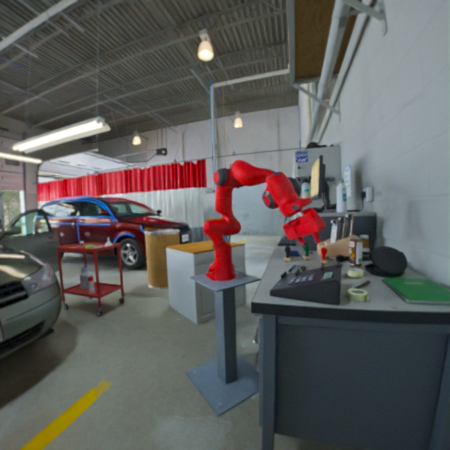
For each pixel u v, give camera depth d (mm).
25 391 1264
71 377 1439
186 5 4467
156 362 1647
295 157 2231
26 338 1355
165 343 1912
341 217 1171
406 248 890
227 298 1379
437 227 675
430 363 535
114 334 2057
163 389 1366
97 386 1370
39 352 1705
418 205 792
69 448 925
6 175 8789
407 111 827
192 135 11260
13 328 1253
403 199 914
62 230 5156
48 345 1819
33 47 4651
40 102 8015
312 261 1078
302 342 647
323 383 633
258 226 10482
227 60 6508
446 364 512
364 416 597
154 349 1821
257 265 4697
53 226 5267
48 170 10643
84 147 12877
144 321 2331
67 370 1510
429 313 480
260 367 696
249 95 8644
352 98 1583
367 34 1149
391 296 593
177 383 1422
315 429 647
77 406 1190
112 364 1610
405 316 499
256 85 7975
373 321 524
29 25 3731
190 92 8227
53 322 1626
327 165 2141
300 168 2224
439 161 651
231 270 1383
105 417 1128
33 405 1161
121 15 4557
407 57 775
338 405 621
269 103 9353
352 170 1713
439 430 505
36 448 905
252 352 1751
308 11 1302
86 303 2814
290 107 9667
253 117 10223
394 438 570
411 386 552
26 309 1372
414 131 789
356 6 935
